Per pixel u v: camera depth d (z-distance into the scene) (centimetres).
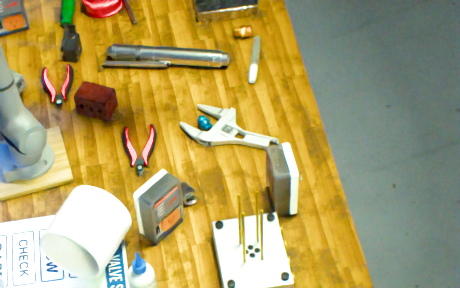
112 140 195.8
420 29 326.5
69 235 165.2
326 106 310.3
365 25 331.5
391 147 295.8
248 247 168.8
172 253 175.9
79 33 218.0
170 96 201.4
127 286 172.5
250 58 205.2
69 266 175.7
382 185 287.1
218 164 187.8
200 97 200.0
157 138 194.4
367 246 274.1
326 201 178.5
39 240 181.8
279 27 210.1
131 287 166.3
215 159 188.7
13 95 176.5
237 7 215.8
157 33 214.4
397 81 312.9
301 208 178.3
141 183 187.5
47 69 211.9
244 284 164.2
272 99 196.8
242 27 207.7
